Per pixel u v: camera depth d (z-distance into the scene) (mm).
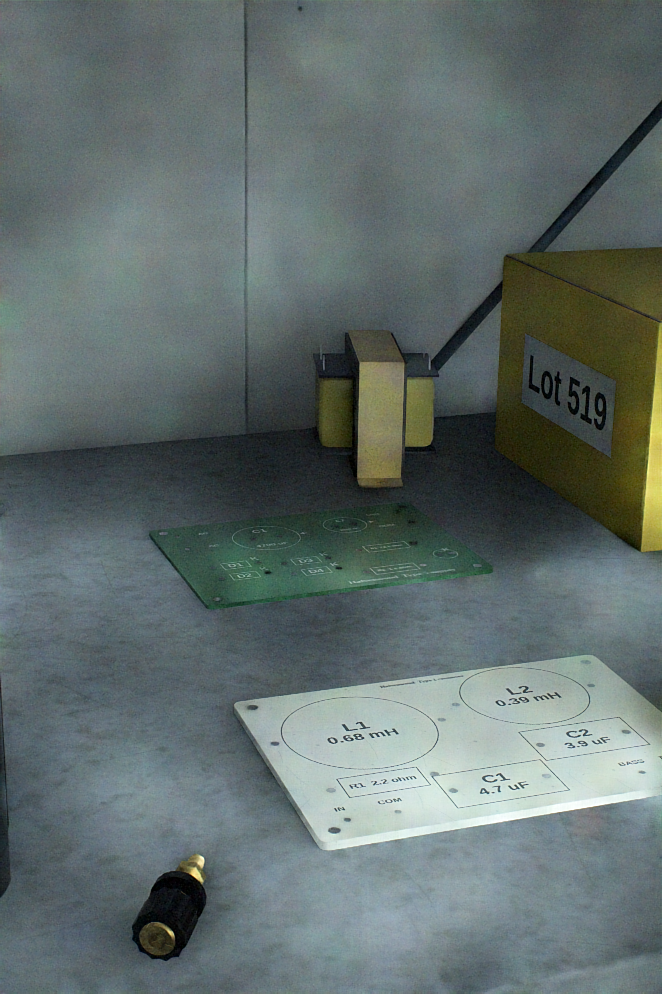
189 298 752
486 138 779
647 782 438
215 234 747
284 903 384
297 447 737
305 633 536
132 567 591
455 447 740
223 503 660
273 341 773
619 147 806
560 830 418
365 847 408
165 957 360
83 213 723
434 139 770
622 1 782
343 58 742
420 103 762
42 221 717
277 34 728
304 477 695
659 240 830
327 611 554
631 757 451
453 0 752
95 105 710
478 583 581
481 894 389
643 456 604
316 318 777
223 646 525
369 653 521
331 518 640
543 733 464
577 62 784
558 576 588
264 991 351
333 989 352
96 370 747
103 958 362
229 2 716
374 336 721
